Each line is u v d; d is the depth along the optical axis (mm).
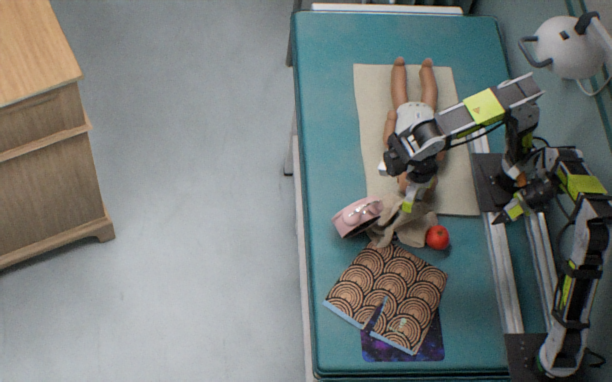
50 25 2196
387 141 1826
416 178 1852
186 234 2903
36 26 2194
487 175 2126
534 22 2271
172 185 3000
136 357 2685
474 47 2418
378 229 2095
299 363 2677
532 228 2075
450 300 2021
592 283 1709
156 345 2705
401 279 2041
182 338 2717
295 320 2750
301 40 2421
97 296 2788
